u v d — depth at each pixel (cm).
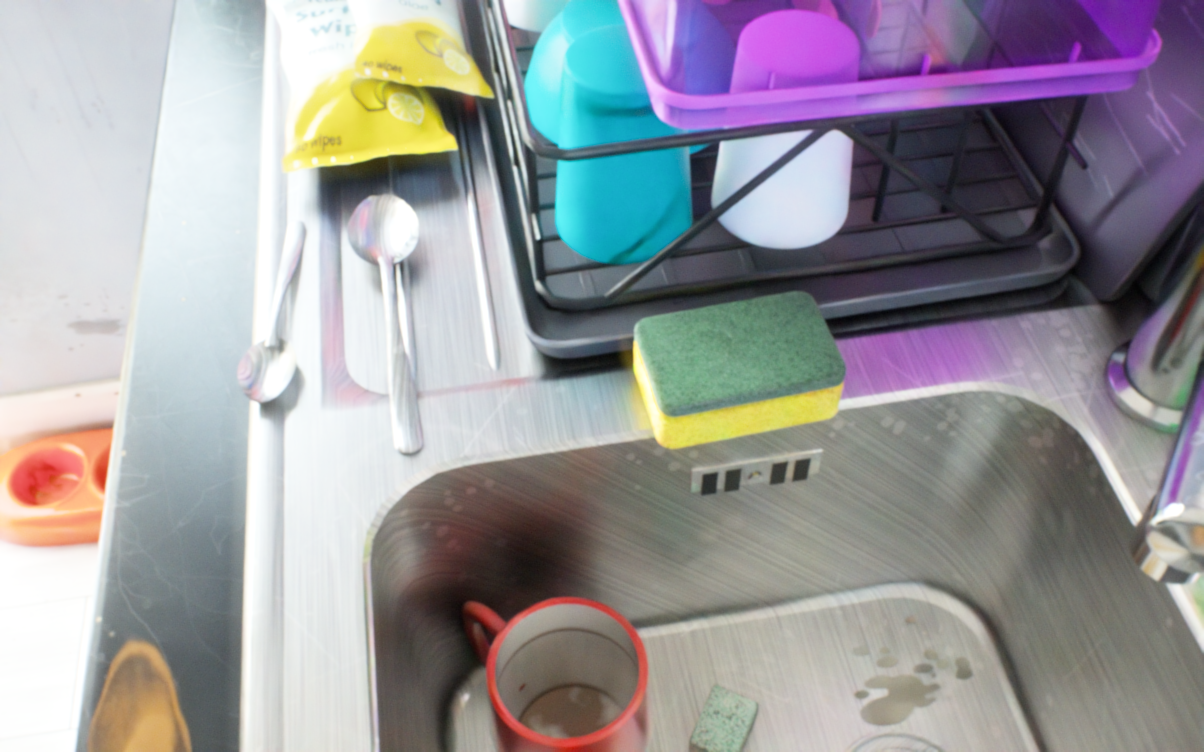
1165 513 30.3
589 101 51.7
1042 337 57.6
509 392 56.3
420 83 67.3
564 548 59.8
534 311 59.5
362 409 55.8
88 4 120.9
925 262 61.4
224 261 63.2
